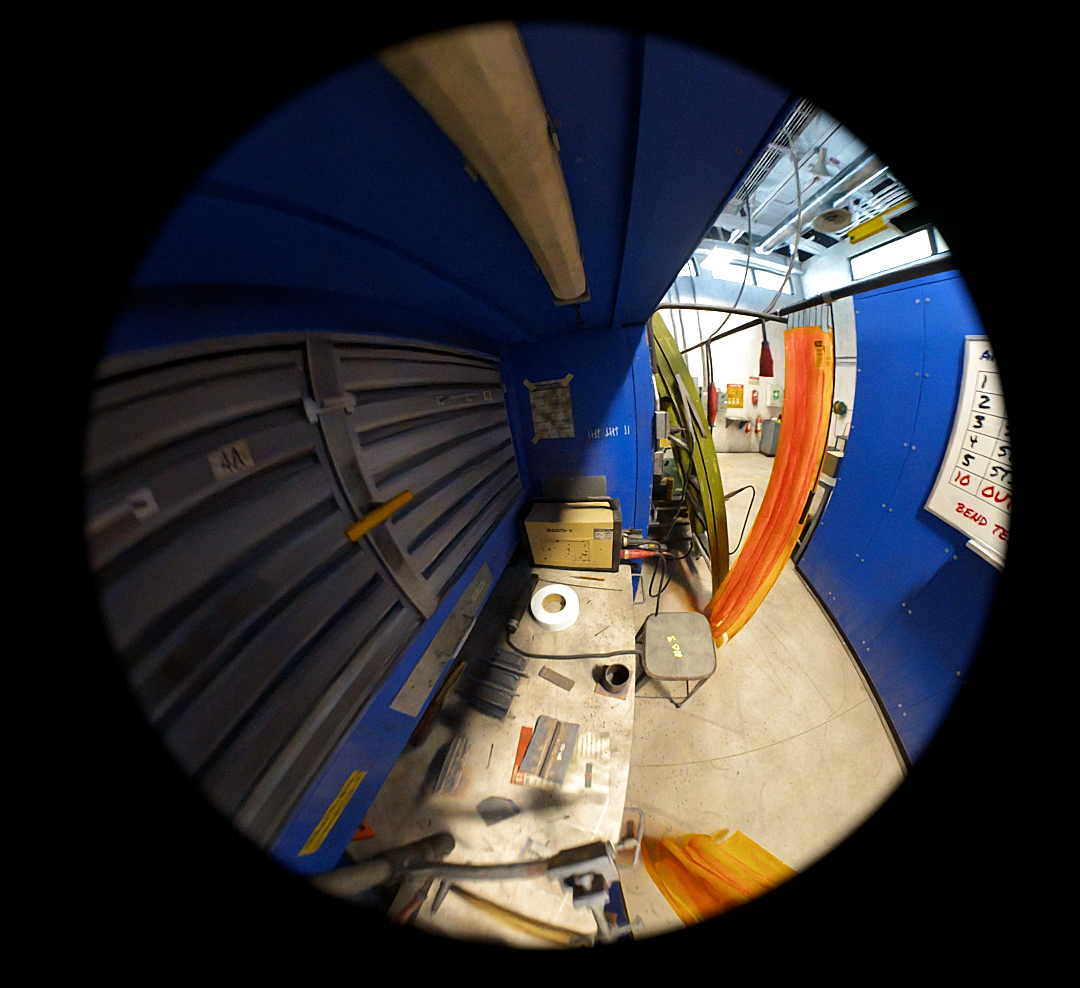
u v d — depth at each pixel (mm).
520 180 56
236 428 77
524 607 622
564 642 505
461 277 238
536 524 714
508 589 732
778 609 831
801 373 2388
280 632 89
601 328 616
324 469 189
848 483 530
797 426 2810
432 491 423
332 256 78
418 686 247
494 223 133
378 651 216
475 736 257
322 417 174
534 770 182
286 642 90
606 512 691
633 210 101
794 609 745
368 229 74
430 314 333
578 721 288
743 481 2663
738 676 610
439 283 216
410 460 389
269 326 70
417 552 352
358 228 65
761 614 882
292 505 143
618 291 324
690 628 645
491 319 415
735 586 1202
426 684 266
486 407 690
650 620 746
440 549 413
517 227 118
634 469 815
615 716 283
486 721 297
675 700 660
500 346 663
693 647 564
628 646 452
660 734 510
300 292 87
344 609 208
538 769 184
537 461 916
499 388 712
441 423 433
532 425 850
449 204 87
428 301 280
